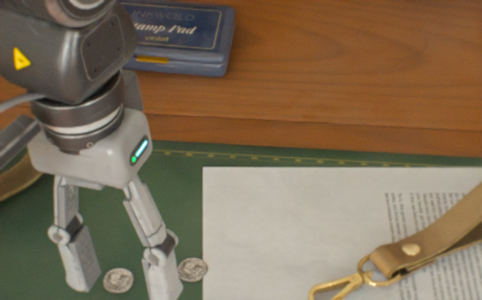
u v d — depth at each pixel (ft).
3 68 2.091
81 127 2.137
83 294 2.642
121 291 2.645
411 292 2.663
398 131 3.038
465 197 2.740
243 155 2.962
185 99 3.108
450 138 3.024
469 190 2.892
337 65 3.218
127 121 2.189
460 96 3.138
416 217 2.825
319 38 3.298
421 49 3.273
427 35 3.317
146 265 2.342
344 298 2.639
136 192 2.253
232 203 2.846
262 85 3.154
